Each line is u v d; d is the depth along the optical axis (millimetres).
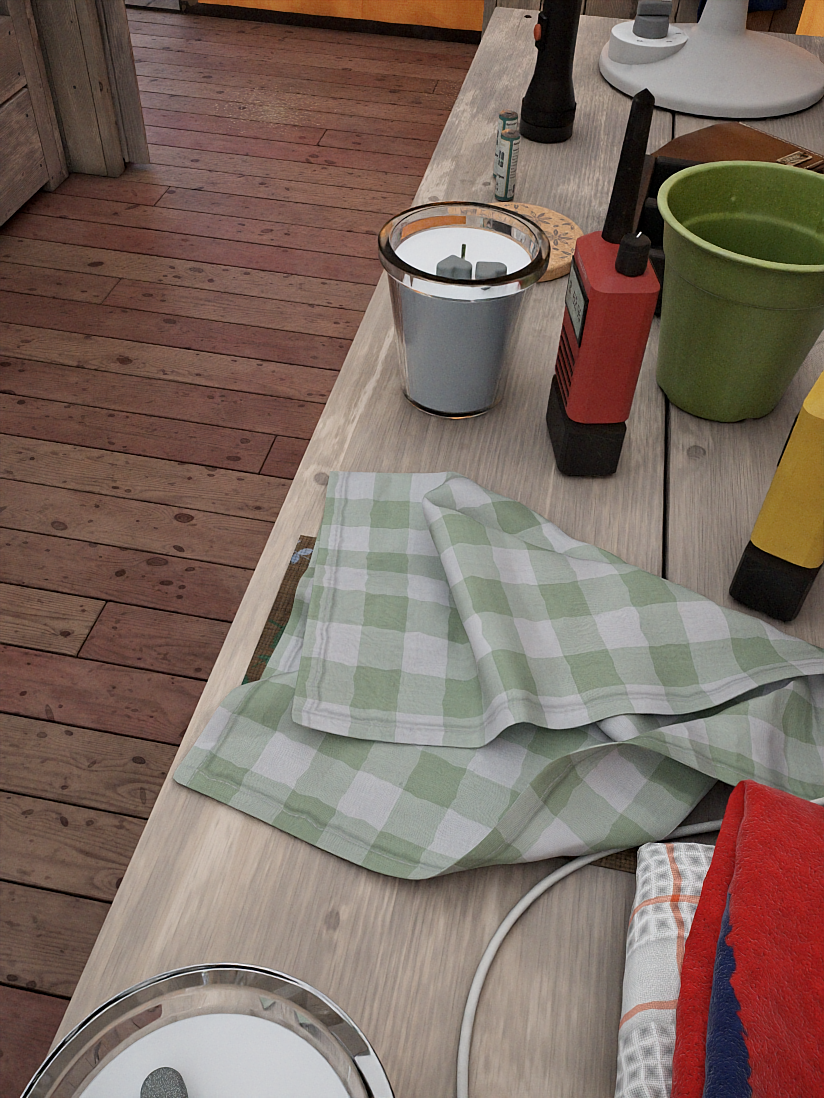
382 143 2872
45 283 2272
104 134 2577
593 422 496
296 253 2408
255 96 3086
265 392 2005
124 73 2530
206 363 2070
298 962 340
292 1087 237
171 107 3005
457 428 552
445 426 553
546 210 719
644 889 337
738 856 329
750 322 503
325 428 549
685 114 878
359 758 395
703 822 383
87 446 1869
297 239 2456
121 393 1987
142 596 1605
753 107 861
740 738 386
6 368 2035
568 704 403
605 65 922
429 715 407
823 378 398
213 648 1533
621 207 455
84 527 1713
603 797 369
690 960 313
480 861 351
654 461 537
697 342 528
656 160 711
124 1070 239
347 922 350
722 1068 275
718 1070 275
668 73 885
